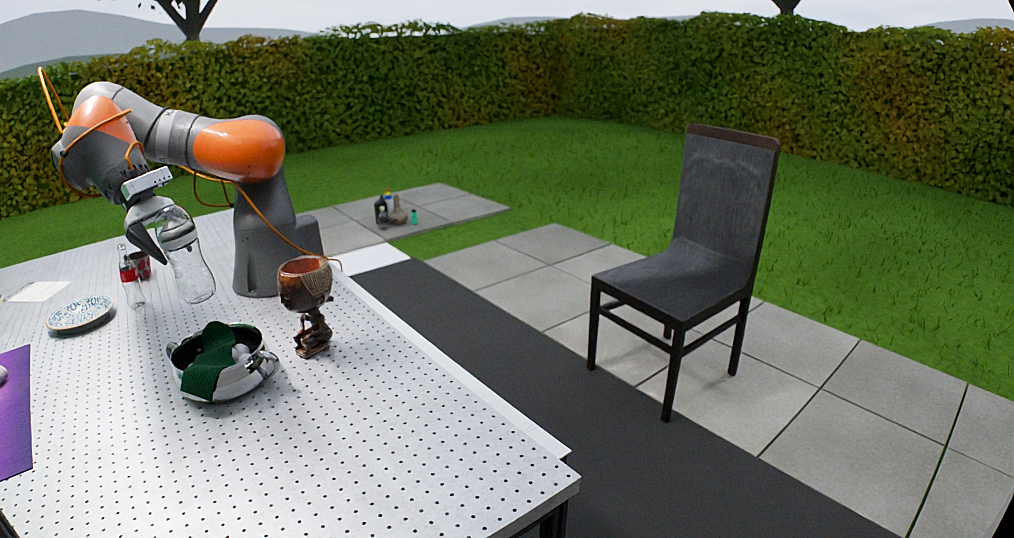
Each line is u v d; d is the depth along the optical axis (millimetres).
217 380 847
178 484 680
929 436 1609
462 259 3482
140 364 983
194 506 644
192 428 804
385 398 896
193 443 769
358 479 715
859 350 2222
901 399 1841
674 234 2261
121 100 1062
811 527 1350
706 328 2534
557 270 3267
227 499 663
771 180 1814
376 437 801
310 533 618
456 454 764
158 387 910
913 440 1608
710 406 1971
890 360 2111
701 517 1463
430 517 650
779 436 1759
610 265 3319
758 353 2290
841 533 1304
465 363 2348
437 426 825
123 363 983
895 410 1784
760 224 1877
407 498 682
